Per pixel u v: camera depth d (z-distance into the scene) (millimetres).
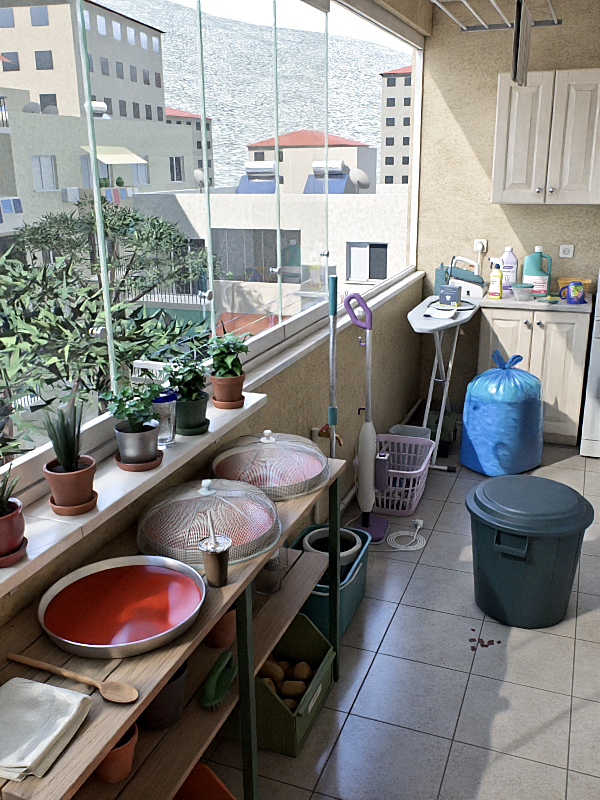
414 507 3742
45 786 1129
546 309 4356
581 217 4582
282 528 1913
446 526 3619
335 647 2506
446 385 4458
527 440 4150
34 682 1304
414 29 4360
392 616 2913
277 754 2242
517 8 3015
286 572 2361
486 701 2449
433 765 2193
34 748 1175
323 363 3277
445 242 4920
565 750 2242
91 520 1582
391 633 2807
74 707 1245
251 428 2615
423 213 4918
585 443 4394
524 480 2947
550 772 2162
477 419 4141
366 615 2920
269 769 2187
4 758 1164
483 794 2091
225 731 2293
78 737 1225
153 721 1694
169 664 1400
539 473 4213
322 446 3378
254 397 2381
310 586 2279
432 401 5260
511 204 4706
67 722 1219
